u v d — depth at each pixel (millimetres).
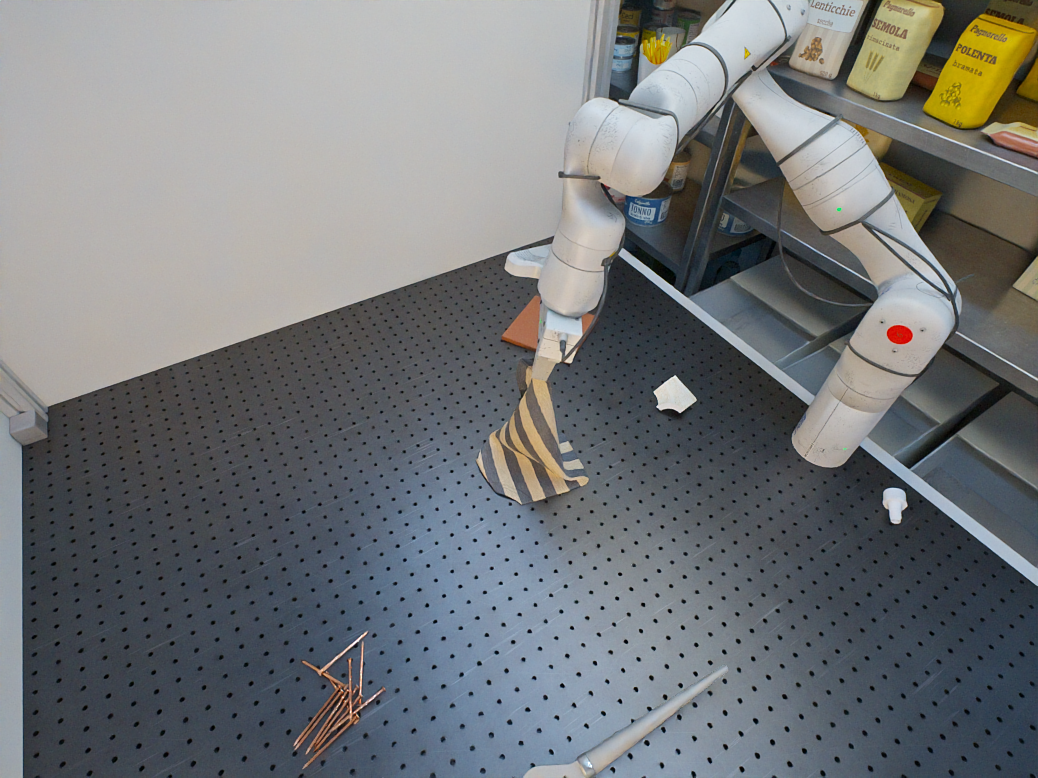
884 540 812
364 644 707
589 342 1096
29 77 691
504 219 1241
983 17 945
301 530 814
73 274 858
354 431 940
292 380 1019
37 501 843
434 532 814
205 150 844
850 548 803
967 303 1160
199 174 861
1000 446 1282
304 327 1119
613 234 563
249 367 1041
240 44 782
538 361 698
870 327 718
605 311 1162
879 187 660
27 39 669
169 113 790
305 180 952
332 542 802
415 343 1090
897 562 789
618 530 819
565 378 1033
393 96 939
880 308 699
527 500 849
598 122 505
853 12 1086
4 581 722
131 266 895
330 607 738
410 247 1156
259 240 978
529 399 758
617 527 822
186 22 736
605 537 811
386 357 1062
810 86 1155
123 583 758
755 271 1740
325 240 1045
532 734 641
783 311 1608
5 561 742
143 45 728
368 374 1031
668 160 509
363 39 859
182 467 887
